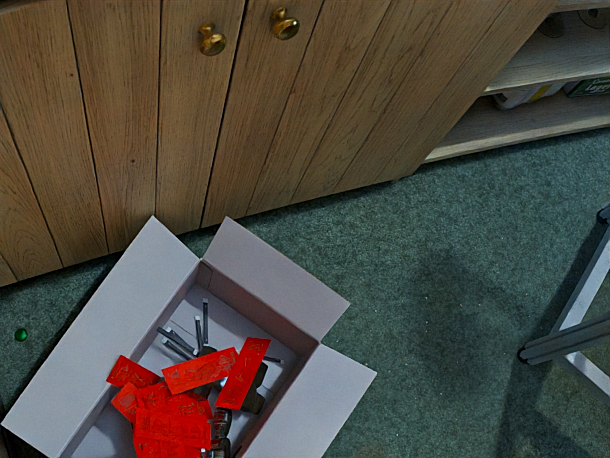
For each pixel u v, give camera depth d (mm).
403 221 1399
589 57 1060
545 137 1333
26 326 1388
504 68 1057
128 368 1246
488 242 1399
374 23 737
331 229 1398
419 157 1233
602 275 1256
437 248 1397
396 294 1393
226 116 890
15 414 1168
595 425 1383
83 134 835
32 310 1389
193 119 875
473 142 1316
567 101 1322
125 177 996
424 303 1392
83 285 1392
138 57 700
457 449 1380
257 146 1012
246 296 1265
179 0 618
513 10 756
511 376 1387
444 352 1388
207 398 1330
